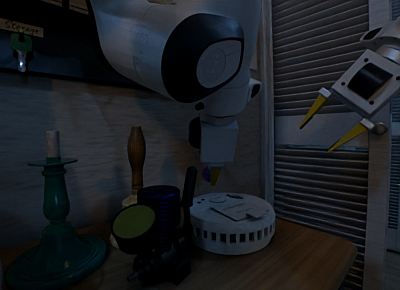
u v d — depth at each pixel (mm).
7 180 270
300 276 200
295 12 677
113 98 365
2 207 267
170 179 449
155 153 424
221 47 192
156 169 426
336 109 607
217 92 280
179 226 321
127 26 203
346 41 579
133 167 281
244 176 623
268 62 680
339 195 612
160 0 376
